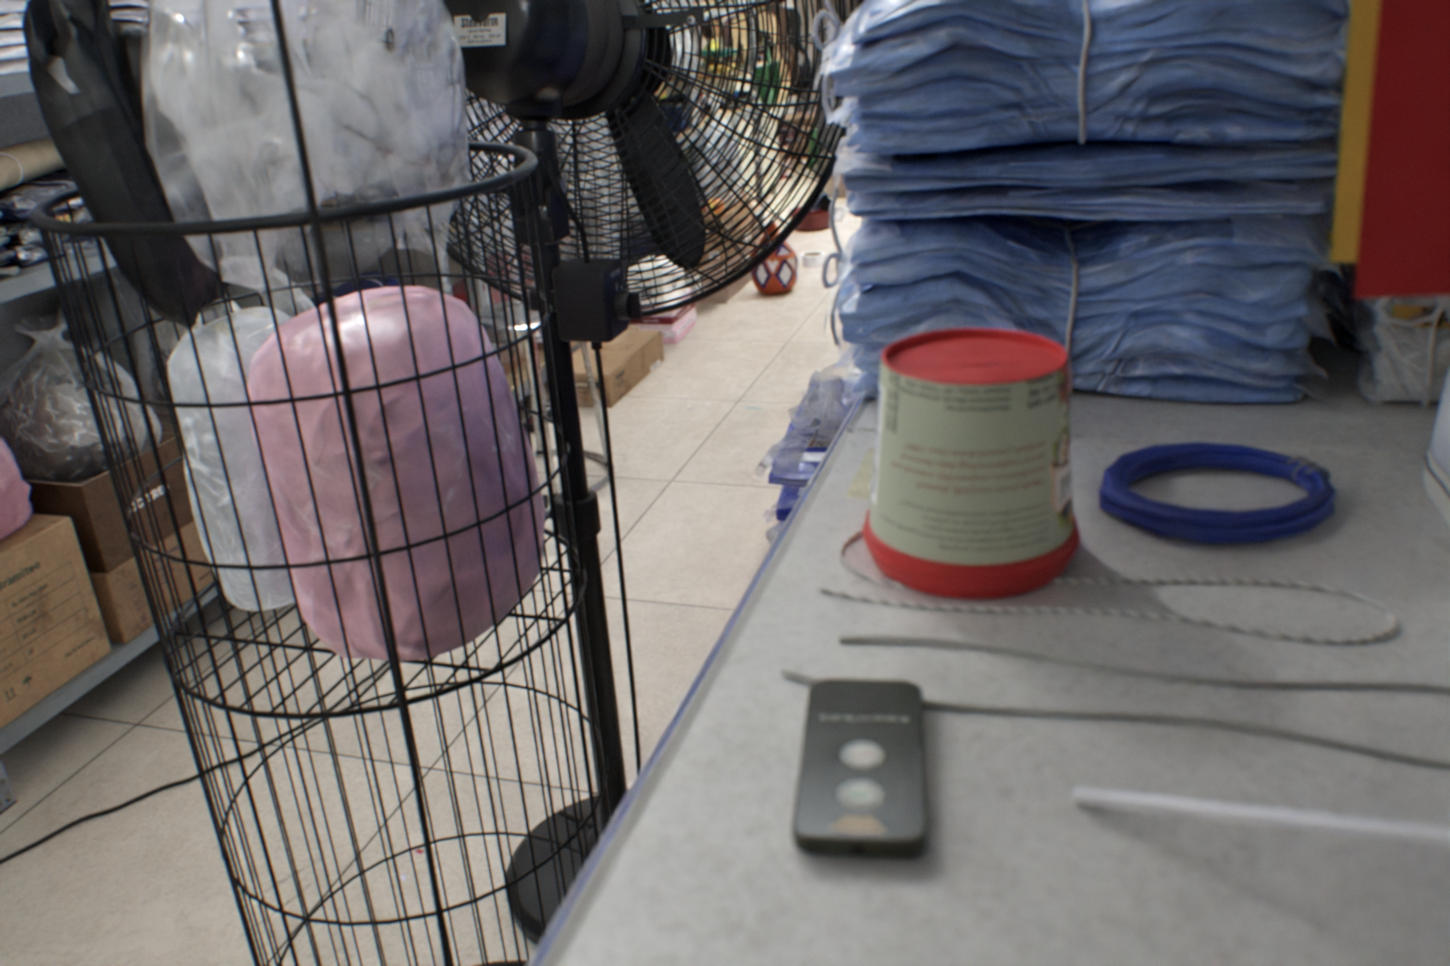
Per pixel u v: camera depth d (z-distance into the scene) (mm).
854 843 430
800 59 7103
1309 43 726
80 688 2063
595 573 1482
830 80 6723
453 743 2022
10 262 1959
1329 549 628
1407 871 412
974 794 464
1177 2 748
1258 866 418
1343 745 474
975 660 551
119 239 954
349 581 963
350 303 977
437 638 985
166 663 1032
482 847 1773
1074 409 841
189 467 868
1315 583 597
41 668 1996
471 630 1008
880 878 425
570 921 415
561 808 1845
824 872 429
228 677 2265
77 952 1627
